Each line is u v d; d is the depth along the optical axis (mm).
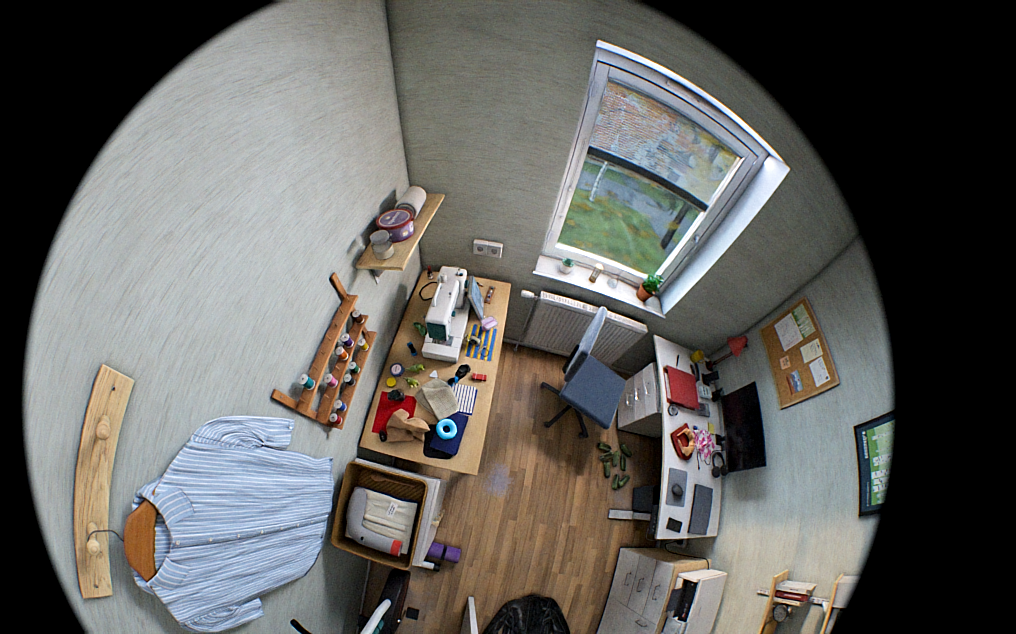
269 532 501
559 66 296
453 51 305
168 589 165
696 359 1320
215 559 306
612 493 1757
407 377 1278
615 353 1742
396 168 781
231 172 213
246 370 450
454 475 1834
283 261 466
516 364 2116
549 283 1422
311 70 176
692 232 807
